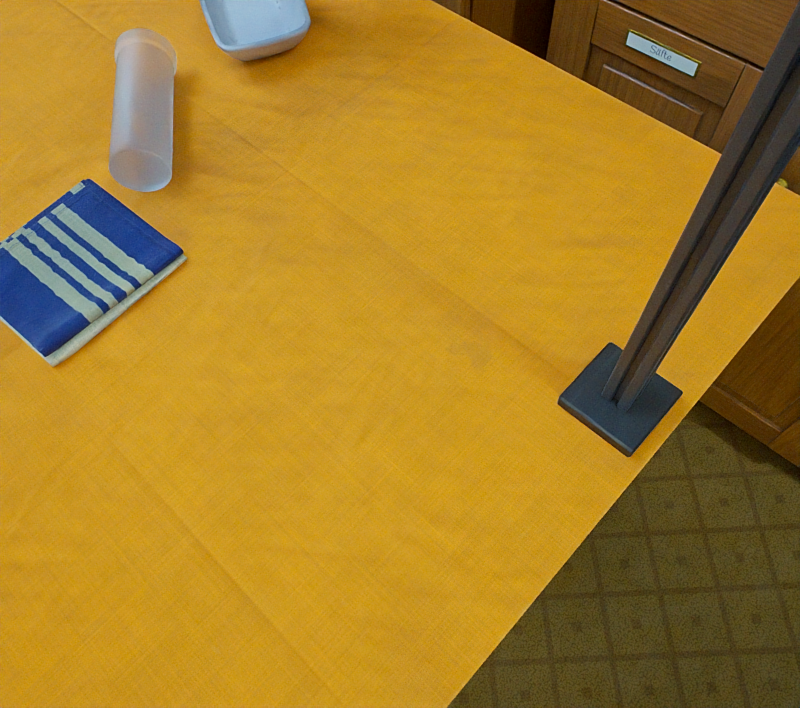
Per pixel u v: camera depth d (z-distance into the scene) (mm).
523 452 439
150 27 677
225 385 476
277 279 517
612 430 430
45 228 545
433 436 448
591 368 452
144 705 380
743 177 254
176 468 448
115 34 675
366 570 409
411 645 387
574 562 1158
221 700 379
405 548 413
